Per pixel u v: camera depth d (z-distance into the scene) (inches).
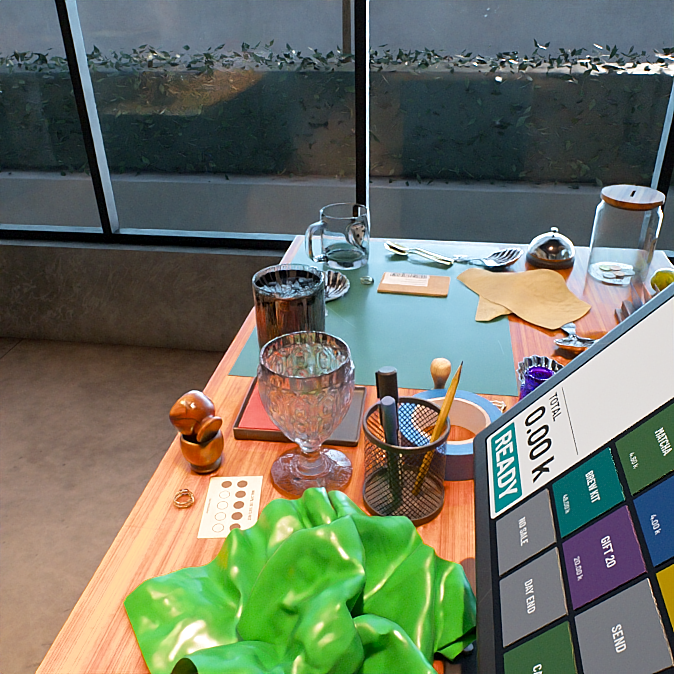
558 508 14.24
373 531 20.89
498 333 37.14
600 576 12.03
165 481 27.02
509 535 15.04
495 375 33.39
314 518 23.00
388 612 20.21
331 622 17.45
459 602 19.71
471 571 22.72
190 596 21.28
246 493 26.29
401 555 21.80
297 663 17.12
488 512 16.44
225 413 31.06
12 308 111.44
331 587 18.36
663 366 14.50
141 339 110.37
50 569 69.86
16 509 77.79
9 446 88.19
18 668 59.85
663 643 10.11
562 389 17.29
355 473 27.23
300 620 18.12
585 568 12.47
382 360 34.86
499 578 14.45
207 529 24.63
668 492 11.99
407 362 34.64
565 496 14.31
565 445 15.61
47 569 69.87
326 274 42.51
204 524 24.86
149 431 90.54
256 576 22.07
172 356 107.89
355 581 18.46
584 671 10.97
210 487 26.63
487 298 40.70
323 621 17.50
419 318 38.88
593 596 11.86
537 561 13.70
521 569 13.95
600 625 11.32
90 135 96.11
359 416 30.44
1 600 66.45
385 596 20.32
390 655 18.20
